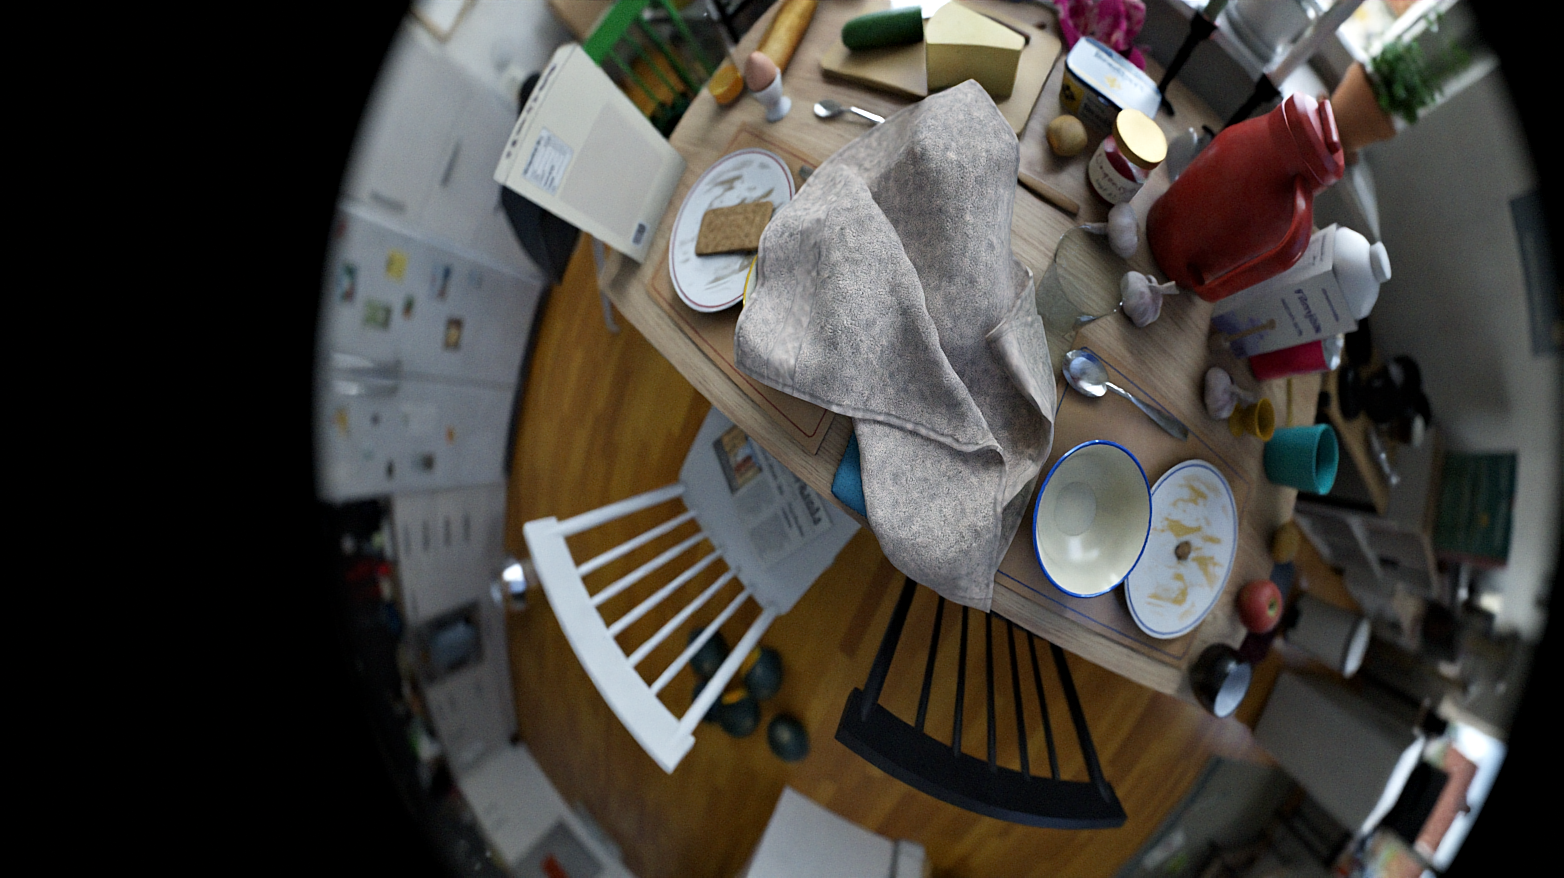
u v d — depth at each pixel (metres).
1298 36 0.259
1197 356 0.362
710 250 0.343
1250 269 0.212
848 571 1.079
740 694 0.984
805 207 0.309
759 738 1.049
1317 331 0.221
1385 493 0.482
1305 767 0.628
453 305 0.484
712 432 0.642
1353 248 0.151
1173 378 0.361
